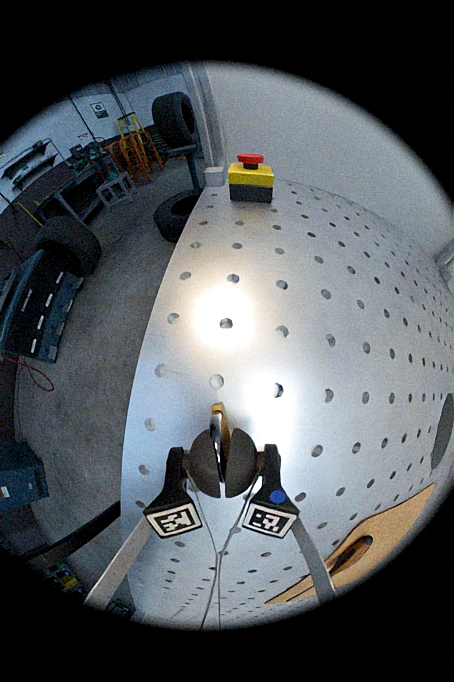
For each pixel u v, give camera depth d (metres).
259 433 0.115
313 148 0.100
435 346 0.075
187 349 0.143
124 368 0.950
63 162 0.720
